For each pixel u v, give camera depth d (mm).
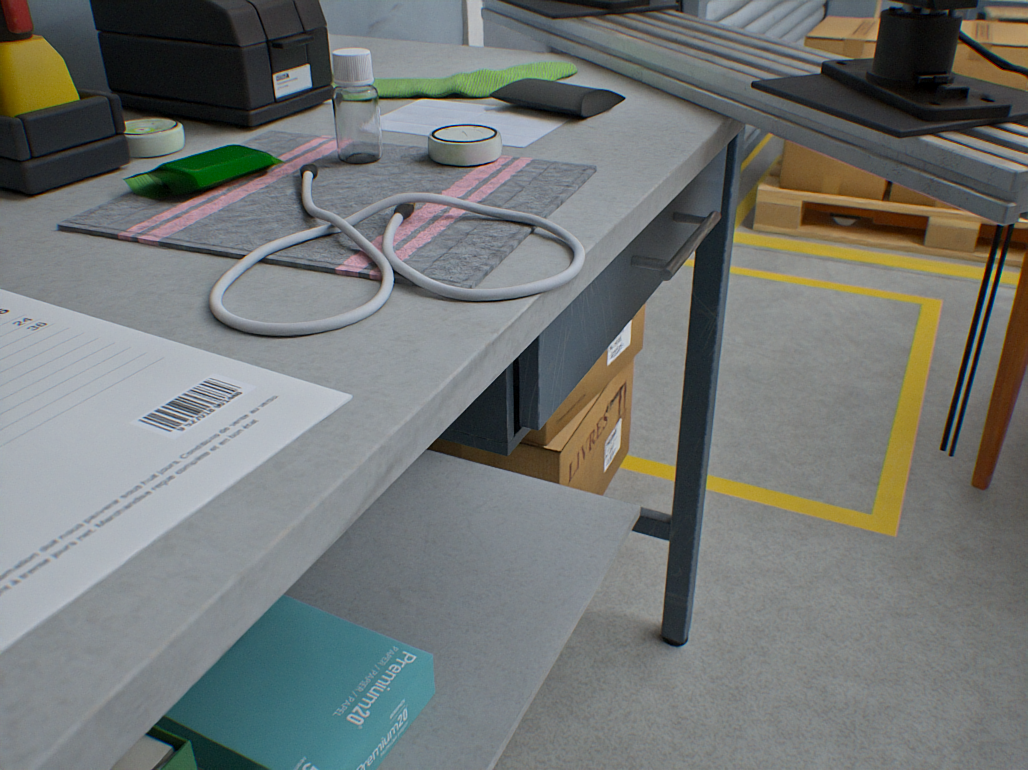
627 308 897
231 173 750
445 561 1350
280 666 1099
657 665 1512
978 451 2029
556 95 940
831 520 1828
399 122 933
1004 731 1396
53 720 302
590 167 791
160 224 682
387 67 1162
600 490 1872
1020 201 669
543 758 1362
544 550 1369
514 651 1200
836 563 1721
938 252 2962
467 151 785
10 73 728
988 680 1480
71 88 768
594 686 1476
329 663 1102
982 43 2873
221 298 573
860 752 1366
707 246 1211
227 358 509
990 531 1796
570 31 1206
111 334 535
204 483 410
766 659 1522
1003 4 4255
